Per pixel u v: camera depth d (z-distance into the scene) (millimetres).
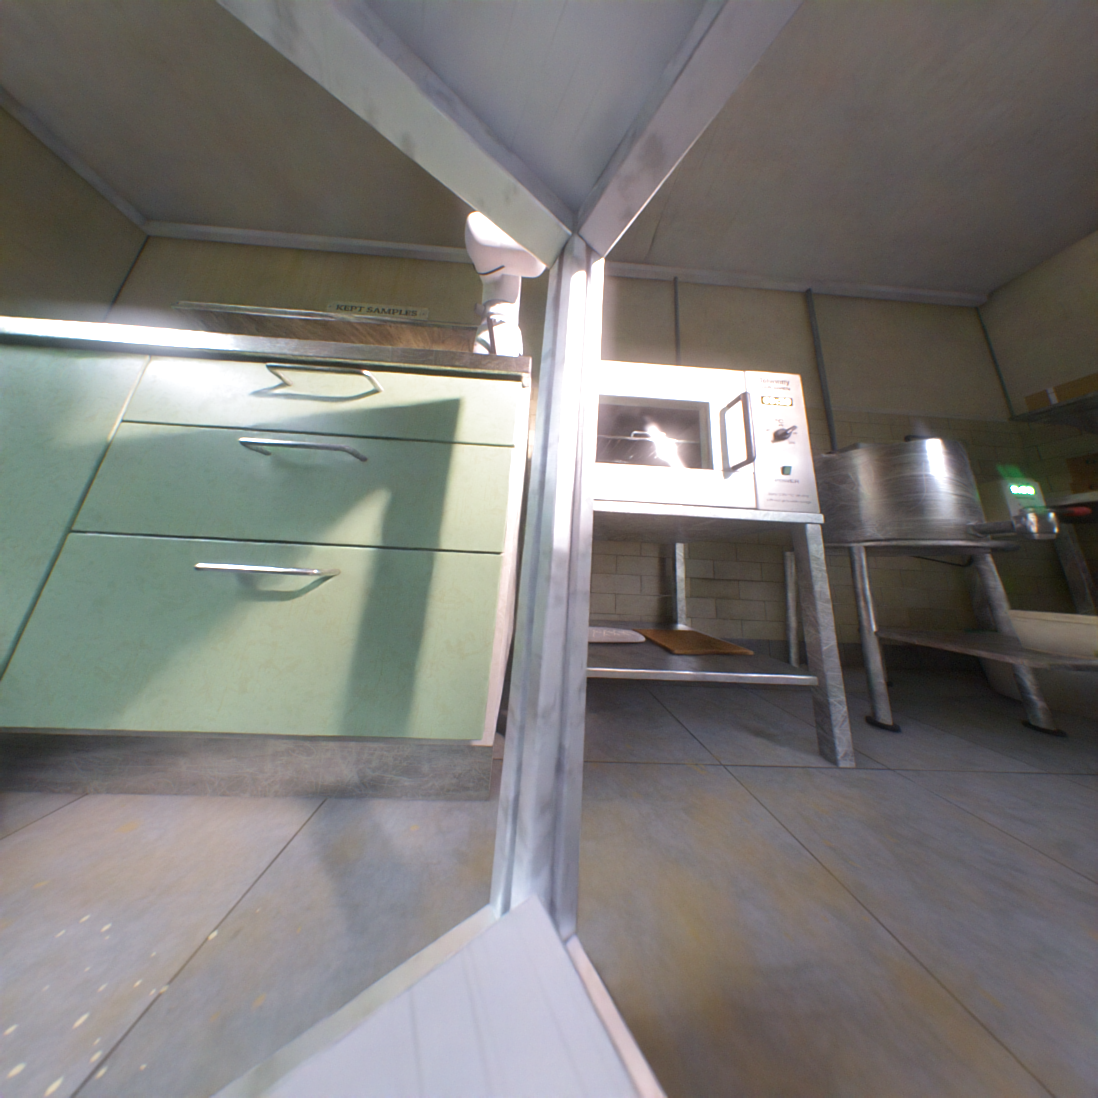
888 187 1014
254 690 319
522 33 165
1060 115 843
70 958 199
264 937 215
